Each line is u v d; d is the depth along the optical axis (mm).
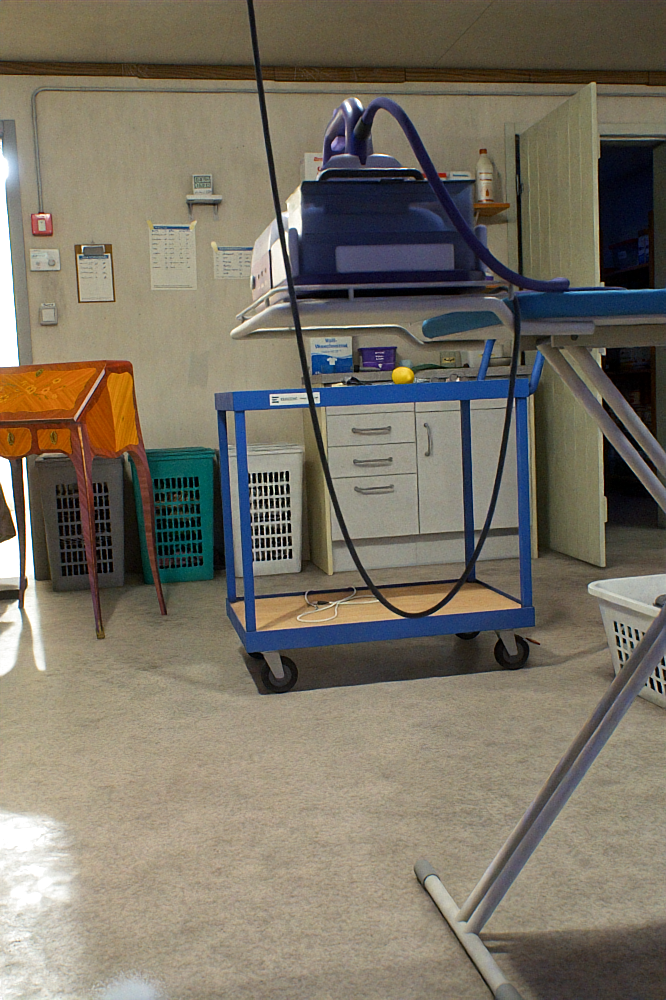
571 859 1757
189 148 4798
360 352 4935
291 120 4878
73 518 4576
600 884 1666
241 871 1768
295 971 1454
